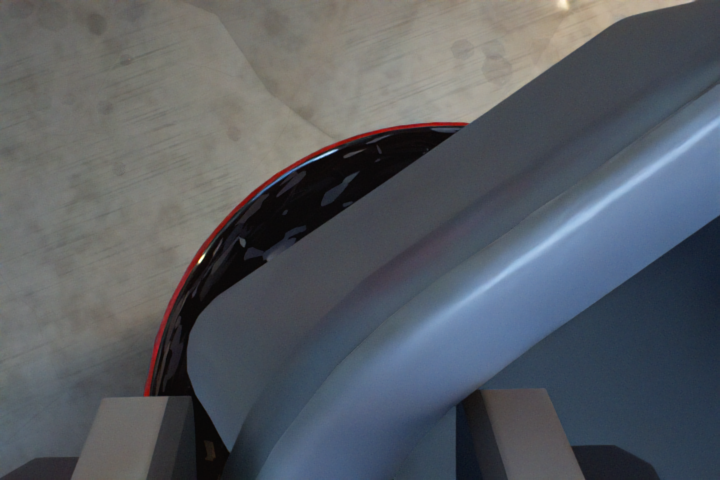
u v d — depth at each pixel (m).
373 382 0.122
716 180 0.131
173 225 0.402
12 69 0.402
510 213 0.138
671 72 0.145
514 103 0.256
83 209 0.398
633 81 0.223
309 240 0.253
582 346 0.274
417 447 0.269
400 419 0.127
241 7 0.418
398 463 0.135
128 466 0.129
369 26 0.424
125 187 0.401
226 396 0.214
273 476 0.121
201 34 0.414
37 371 0.386
